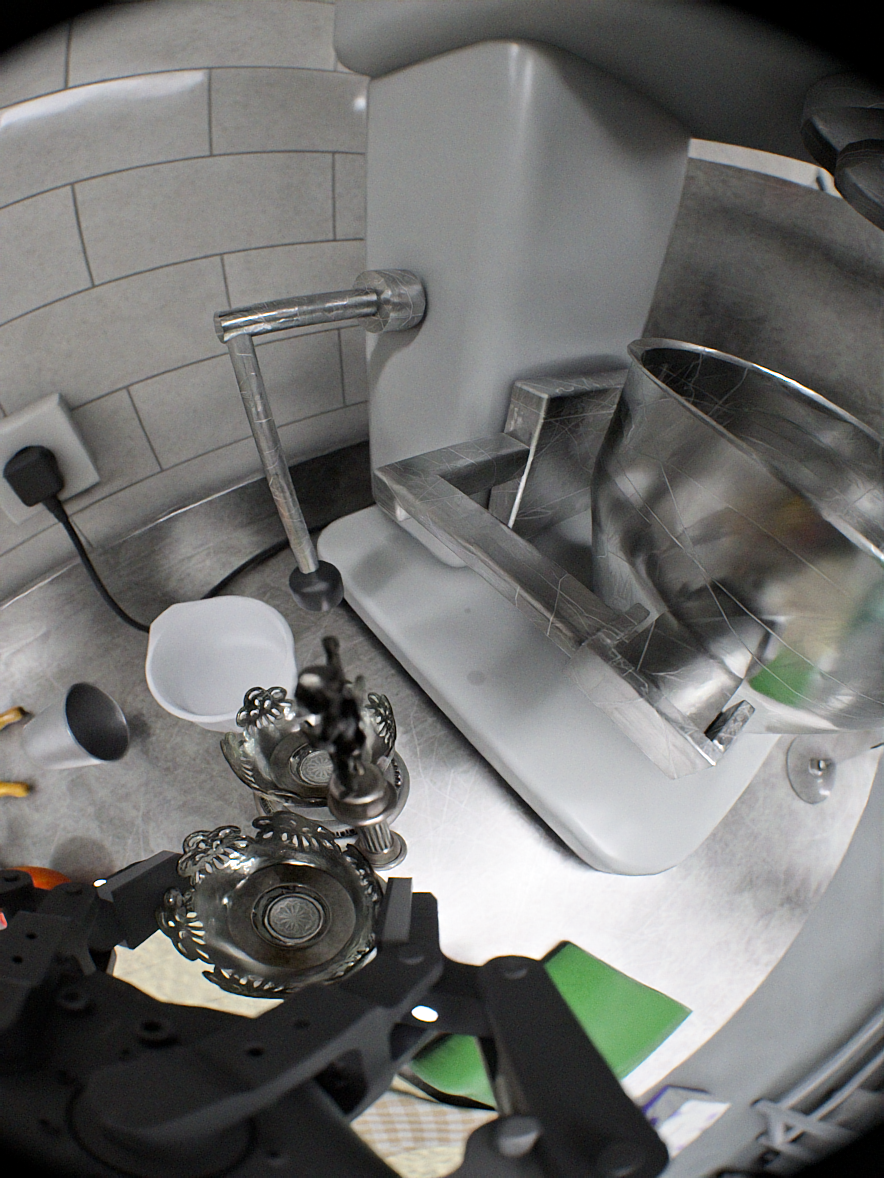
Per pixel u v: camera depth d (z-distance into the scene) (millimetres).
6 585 279
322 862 113
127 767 253
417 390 215
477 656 275
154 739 270
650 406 108
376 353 223
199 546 396
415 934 69
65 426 207
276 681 244
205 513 372
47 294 145
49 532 285
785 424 179
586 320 166
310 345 321
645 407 111
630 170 86
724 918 183
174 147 99
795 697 95
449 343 172
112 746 257
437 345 180
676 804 207
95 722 265
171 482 343
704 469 92
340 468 441
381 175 116
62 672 297
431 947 59
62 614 327
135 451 295
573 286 143
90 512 304
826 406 151
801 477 194
